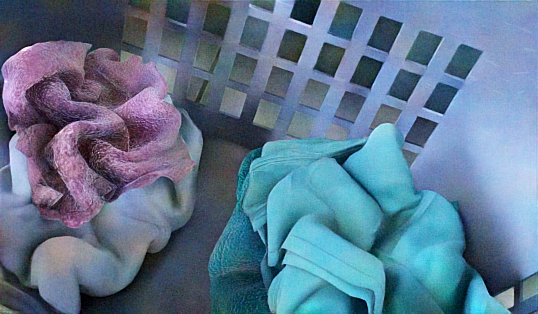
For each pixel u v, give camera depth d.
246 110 0.630
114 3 0.580
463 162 0.612
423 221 0.521
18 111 0.490
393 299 0.452
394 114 0.742
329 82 0.588
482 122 0.581
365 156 0.536
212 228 0.606
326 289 0.445
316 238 0.458
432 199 0.539
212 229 0.606
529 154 0.570
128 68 0.539
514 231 0.586
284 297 0.446
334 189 0.509
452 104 0.576
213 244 0.597
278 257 0.478
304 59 0.577
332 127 0.712
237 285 0.539
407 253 0.514
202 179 0.634
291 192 0.498
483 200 0.615
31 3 0.571
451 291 0.493
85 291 0.513
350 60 0.567
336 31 0.692
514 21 0.511
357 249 0.457
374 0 0.525
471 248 0.632
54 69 0.497
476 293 0.479
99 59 0.538
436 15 0.522
